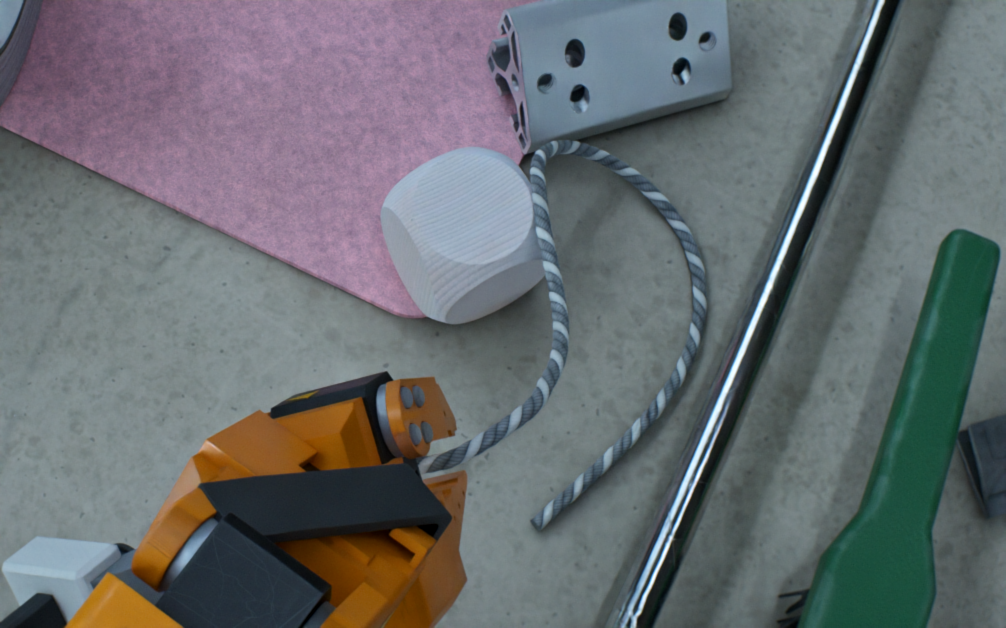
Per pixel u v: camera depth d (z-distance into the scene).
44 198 0.656
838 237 0.652
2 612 0.594
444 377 0.629
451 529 0.457
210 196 0.652
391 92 0.670
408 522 0.395
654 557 0.565
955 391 0.562
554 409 0.624
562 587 0.599
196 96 0.669
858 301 0.641
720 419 0.584
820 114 0.673
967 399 0.626
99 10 0.684
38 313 0.638
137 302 0.640
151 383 0.628
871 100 0.675
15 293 0.641
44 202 0.655
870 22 0.647
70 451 0.617
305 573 0.363
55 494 0.611
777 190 0.659
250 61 0.675
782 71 0.680
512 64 0.642
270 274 0.644
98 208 0.655
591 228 0.653
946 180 0.662
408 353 0.633
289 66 0.674
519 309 0.640
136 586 0.424
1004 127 0.671
